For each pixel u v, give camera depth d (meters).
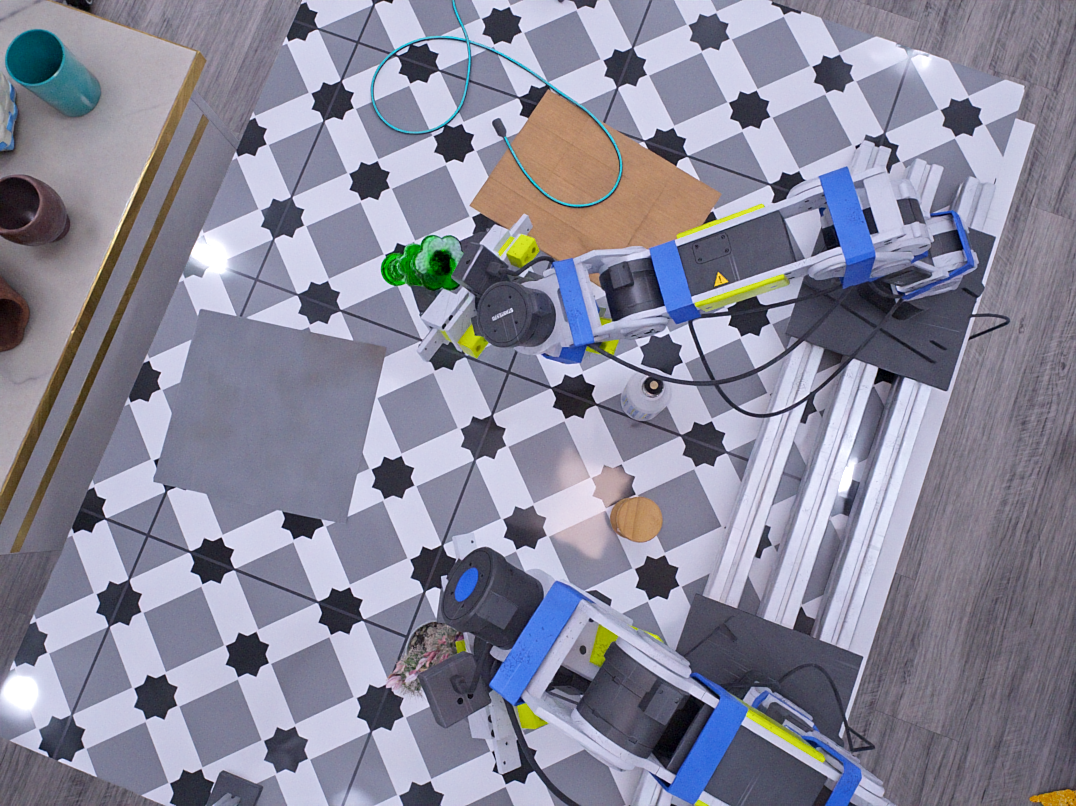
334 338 1.156
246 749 1.089
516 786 1.077
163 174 1.254
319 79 1.207
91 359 1.243
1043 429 1.850
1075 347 1.872
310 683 1.098
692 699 0.581
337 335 1.158
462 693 0.606
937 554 1.819
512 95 1.199
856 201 0.702
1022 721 1.771
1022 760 1.761
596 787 1.075
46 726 1.097
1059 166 1.927
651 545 1.114
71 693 1.102
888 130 1.182
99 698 1.101
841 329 1.100
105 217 1.134
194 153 1.314
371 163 1.189
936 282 0.926
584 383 1.143
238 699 1.097
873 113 1.186
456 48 1.210
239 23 2.008
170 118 1.155
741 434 1.131
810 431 1.130
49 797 1.786
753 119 1.188
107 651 1.108
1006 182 1.173
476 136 1.192
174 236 1.343
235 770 1.086
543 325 0.771
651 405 1.036
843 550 1.092
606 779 1.076
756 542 1.072
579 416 1.138
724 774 0.552
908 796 1.756
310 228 1.179
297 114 1.201
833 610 1.060
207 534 1.126
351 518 1.125
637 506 0.997
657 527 0.993
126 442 1.144
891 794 1.757
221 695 1.098
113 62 1.163
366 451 1.137
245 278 1.171
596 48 1.206
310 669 1.101
